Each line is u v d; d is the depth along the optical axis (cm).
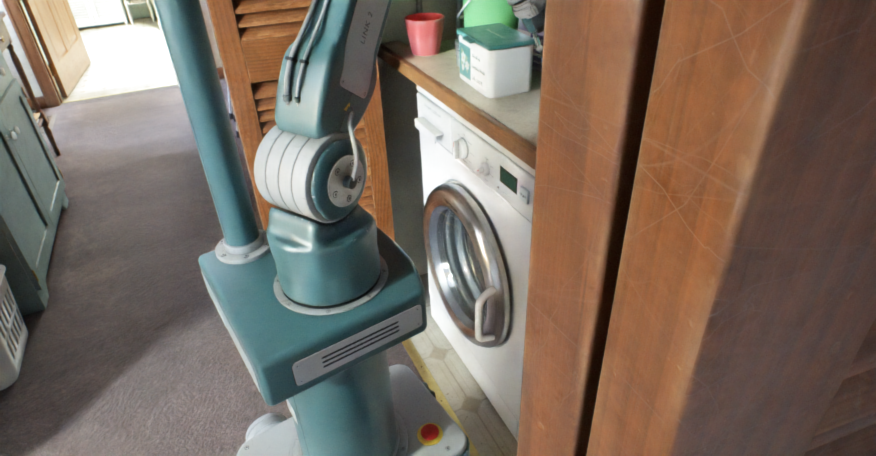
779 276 10.4
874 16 7.8
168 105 391.5
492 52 116.7
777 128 8.3
